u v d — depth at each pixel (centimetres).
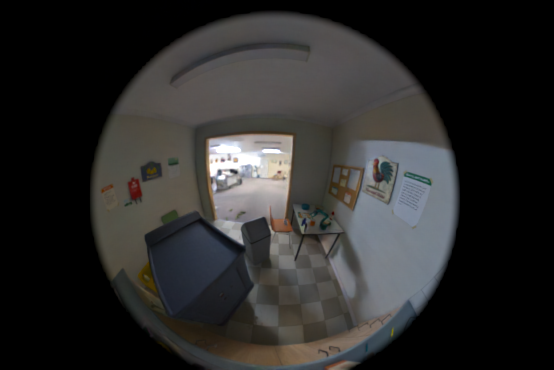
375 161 69.2
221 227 223.5
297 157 183.2
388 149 49.1
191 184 183.8
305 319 57.9
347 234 117.5
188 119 109.6
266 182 760.9
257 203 380.7
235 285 57.8
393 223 46.7
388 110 30.0
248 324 51.0
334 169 165.6
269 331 45.0
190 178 177.9
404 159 32.6
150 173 72.2
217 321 32.0
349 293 70.6
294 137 167.1
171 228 57.5
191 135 148.4
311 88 64.3
